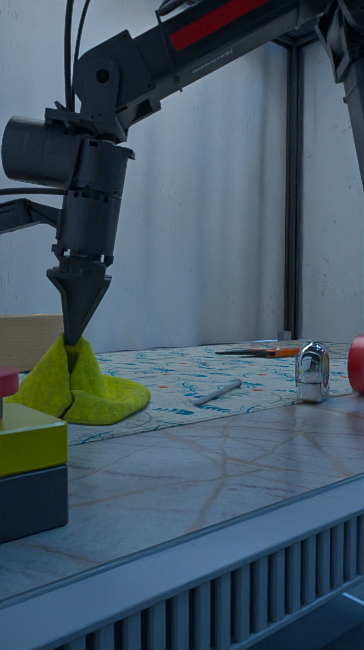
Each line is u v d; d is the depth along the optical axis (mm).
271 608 271
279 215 1563
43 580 227
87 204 521
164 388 708
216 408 578
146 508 304
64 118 513
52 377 535
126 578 234
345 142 1444
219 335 1449
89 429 484
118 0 1210
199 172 1368
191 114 1339
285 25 530
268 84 1525
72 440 447
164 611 225
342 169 1452
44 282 1112
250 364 971
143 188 1261
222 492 330
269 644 836
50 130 518
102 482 347
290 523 292
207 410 568
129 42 506
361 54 510
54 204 1126
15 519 263
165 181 1310
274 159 1548
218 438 457
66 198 530
